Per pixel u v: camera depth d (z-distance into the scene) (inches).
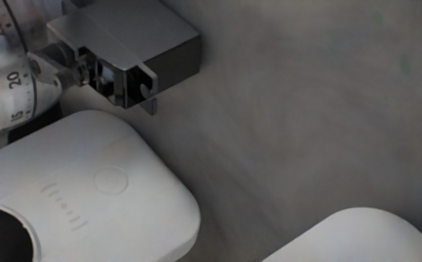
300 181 9.30
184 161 11.11
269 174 9.71
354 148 8.36
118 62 8.98
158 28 9.41
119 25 9.41
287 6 8.23
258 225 10.37
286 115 8.99
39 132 11.35
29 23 10.23
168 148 11.30
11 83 10.28
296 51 8.41
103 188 10.86
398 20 7.21
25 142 11.21
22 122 11.01
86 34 9.28
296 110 8.82
